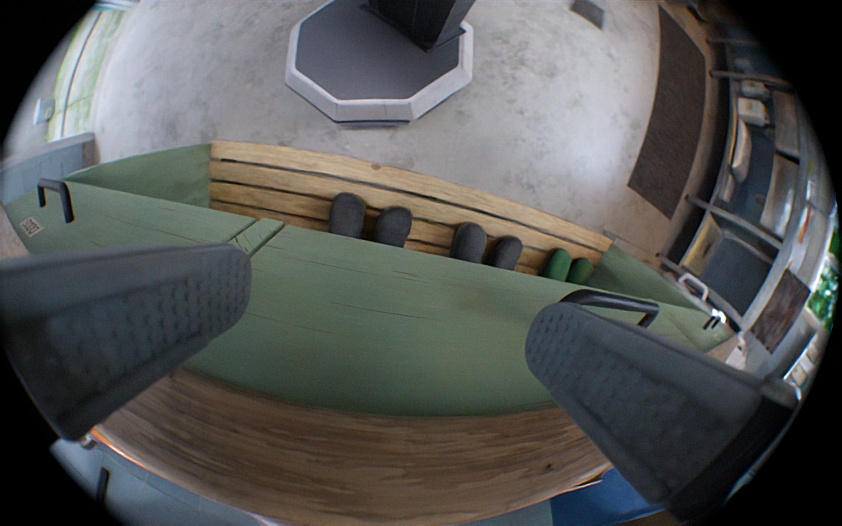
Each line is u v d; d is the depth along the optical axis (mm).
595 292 125
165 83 456
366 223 779
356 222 697
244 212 721
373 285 143
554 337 62
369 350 97
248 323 88
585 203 902
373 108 503
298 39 357
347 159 665
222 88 556
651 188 856
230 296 56
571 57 554
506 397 87
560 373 53
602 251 928
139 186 337
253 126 666
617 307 130
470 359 106
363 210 732
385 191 727
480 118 718
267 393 63
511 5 439
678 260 1161
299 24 330
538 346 68
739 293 614
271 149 622
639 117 664
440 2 205
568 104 673
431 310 136
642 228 988
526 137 754
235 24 394
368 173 693
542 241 853
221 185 659
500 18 484
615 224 966
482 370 101
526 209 781
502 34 528
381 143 753
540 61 582
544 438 52
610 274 855
